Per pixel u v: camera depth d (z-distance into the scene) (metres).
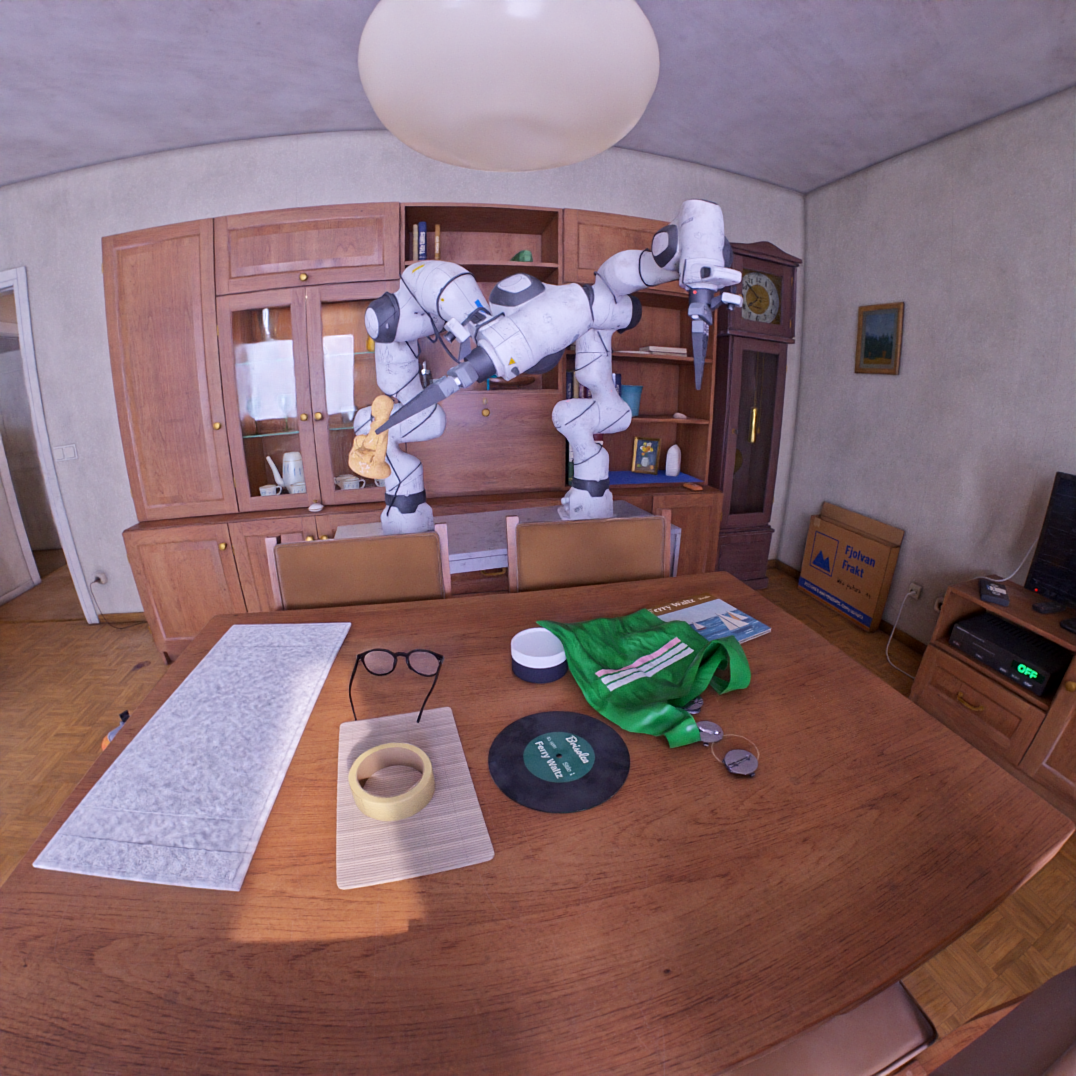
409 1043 0.230
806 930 0.299
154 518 1.739
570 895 0.358
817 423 2.562
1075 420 1.140
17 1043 0.158
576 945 0.311
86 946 0.239
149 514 1.728
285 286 1.591
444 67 0.264
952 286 1.536
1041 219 1.088
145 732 0.502
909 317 1.798
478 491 2.078
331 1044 0.221
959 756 0.457
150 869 0.322
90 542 2.011
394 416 0.618
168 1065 0.181
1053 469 1.246
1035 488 1.327
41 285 1.536
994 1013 0.264
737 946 0.297
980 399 1.519
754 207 2.243
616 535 1.100
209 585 1.768
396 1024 0.242
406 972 0.282
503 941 0.314
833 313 2.281
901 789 0.429
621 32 0.253
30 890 0.265
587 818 0.445
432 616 0.884
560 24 0.236
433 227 1.893
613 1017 0.252
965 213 1.376
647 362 2.398
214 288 1.517
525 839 0.419
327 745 0.535
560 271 1.836
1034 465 1.322
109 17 0.733
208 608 1.797
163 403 1.606
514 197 1.997
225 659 0.694
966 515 1.654
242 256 1.505
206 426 1.689
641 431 2.519
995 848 0.326
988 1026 0.265
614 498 2.062
